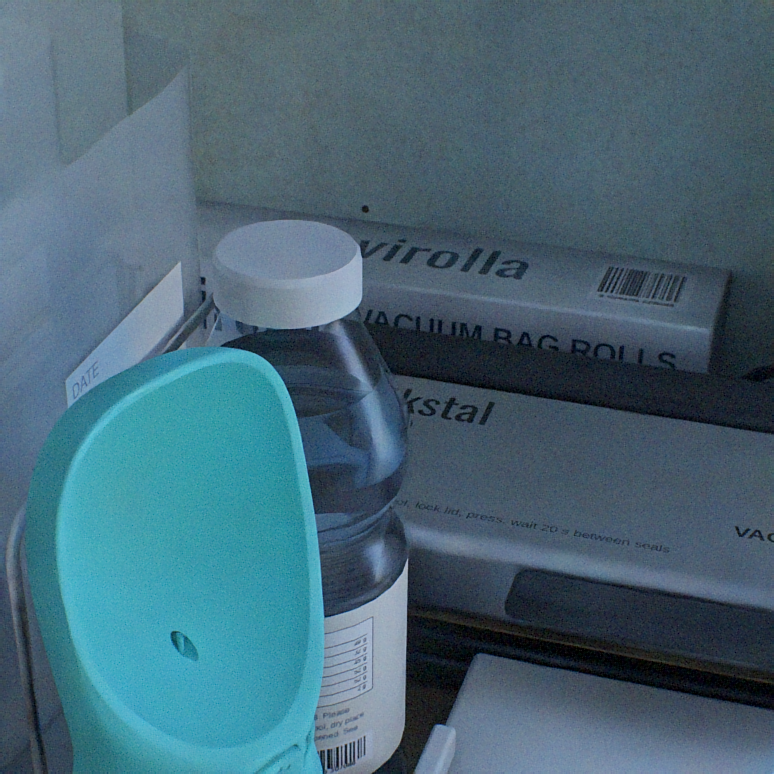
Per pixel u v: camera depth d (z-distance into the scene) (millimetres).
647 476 615
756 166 738
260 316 443
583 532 583
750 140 733
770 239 753
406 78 766
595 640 586
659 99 736
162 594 433
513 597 559
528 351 697
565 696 573
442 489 606
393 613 497
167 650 425
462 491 605
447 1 742
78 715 403
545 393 674
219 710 419
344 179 801
